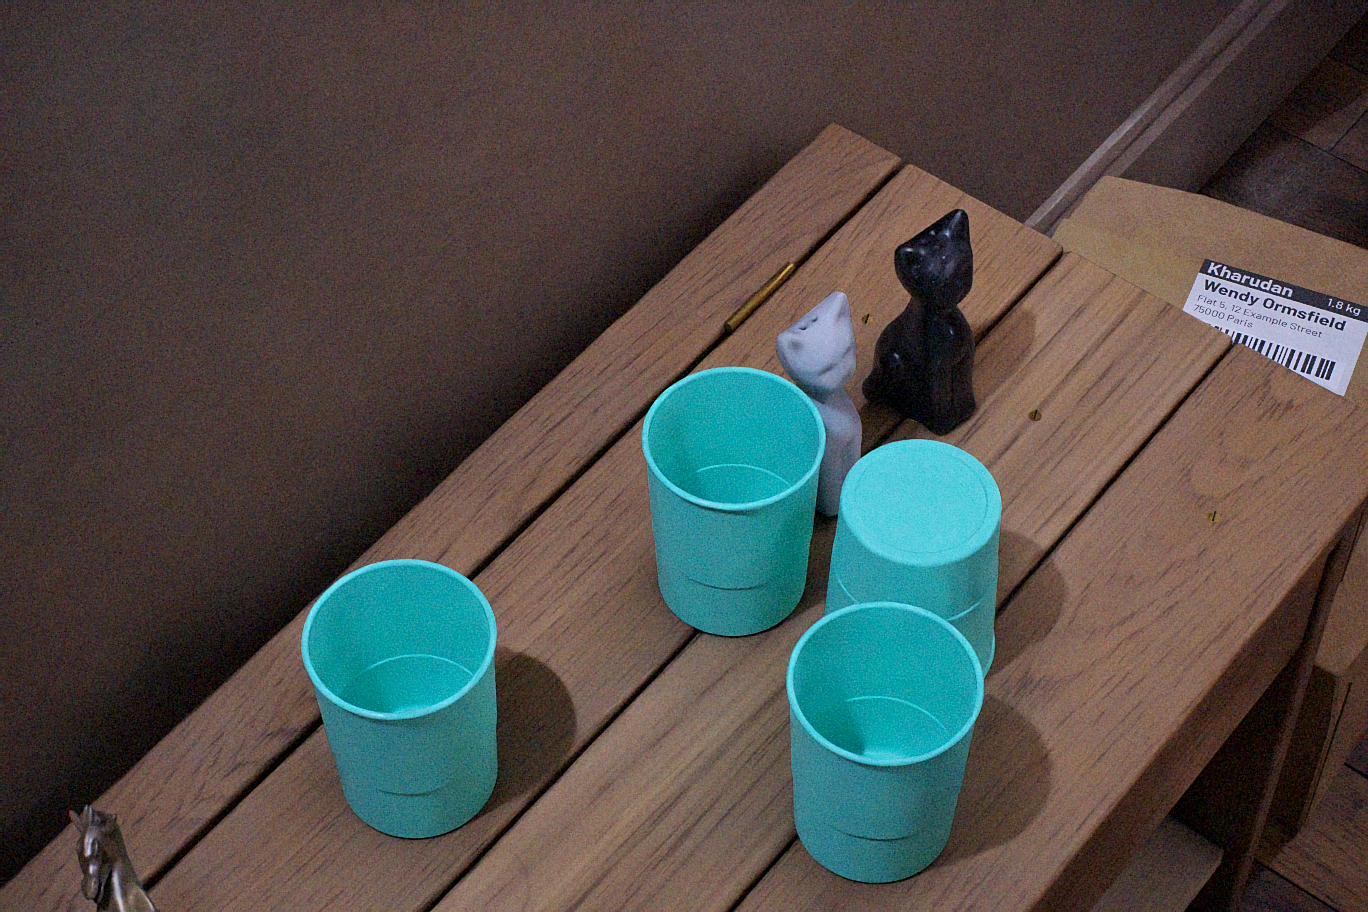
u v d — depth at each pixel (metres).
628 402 1.244
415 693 1.127
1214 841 1.523
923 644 1.059
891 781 1.015
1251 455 1.221
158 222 0.999
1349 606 1.524
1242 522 1.197
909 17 1.443
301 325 1.112
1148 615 1.165
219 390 1.087
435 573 1.064
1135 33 1.734
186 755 1.124
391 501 1.248
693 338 1.268
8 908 1.079
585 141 1.227
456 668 1.107
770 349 1.264
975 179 1.636
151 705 1.166
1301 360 1.493
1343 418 1.234
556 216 1.240
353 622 1.078
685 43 1.257
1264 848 1.609
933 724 1.089
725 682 1.146
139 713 1.161
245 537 1.160
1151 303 1.281
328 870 1.089
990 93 1.588
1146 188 1.582
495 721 1.080
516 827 1.102
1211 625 1.162
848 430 1.168
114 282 0.996
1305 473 1.214
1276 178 1.962
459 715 1.035
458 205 1.165
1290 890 1.590
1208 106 1.878
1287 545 1.189
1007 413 1.238
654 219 1.321
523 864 1.090
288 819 1.104
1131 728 1.129
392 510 1.253
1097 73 1.715
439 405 1.240
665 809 1.106
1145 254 1.545
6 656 1.059
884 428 1.234
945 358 1.195
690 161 1.321
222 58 0.981
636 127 1.259
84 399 1.017
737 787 1.113
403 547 1.192
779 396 1.128
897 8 1.425
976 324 1.273
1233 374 1.252
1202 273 1.535
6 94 0.897
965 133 1.587
